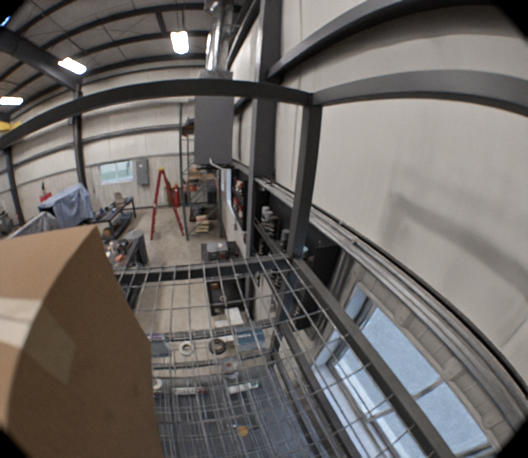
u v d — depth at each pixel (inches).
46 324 2.67
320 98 17.03
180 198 310.68
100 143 224.68
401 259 26.99
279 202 60.98
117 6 50.08
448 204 17.41
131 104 217.50
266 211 63.66
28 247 4.70
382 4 9.92
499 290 9.00
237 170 120.64
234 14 119.93
